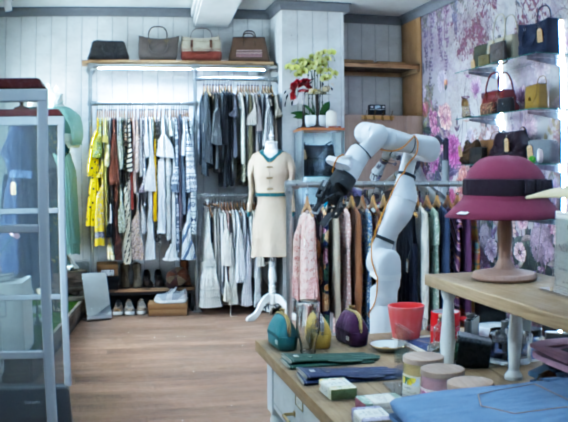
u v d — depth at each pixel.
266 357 2.116
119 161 6.684
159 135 7.177
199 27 7.354
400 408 1.207
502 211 1.544
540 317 1.283
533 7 5.341
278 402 2.132
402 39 7.760
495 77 5.858
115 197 6.715
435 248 4.349
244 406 4.222
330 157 2.423
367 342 2.171
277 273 7.364
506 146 5.307
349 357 1.988
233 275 6.967
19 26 7.000
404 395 1.587
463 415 1.142
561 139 5.067
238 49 7.200
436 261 4.349
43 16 7.042
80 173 7.189
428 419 1.137
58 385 3.610
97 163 6.666
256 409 4.166
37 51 7.048
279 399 2.120
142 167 6.966
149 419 3.977
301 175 6.967
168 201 6.814
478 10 6.169
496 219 1.533
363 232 4.428
